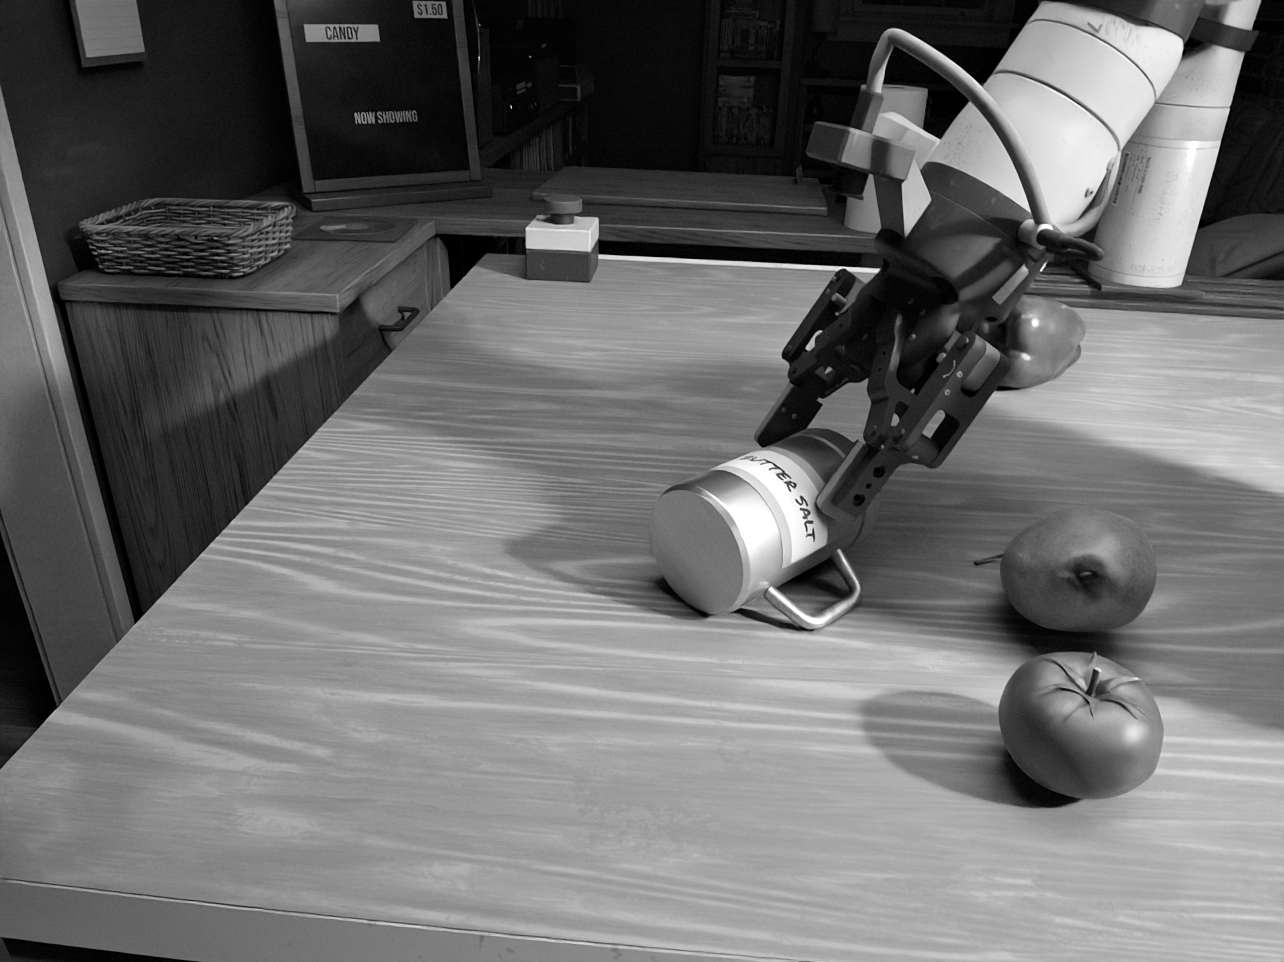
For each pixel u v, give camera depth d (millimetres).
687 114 5239
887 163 412
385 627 442
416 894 311
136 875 313
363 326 1340
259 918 306
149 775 353
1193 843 338
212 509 1367
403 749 371
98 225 1211
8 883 311
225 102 1651
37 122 1185
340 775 357
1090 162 416
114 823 332
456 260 2184
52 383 1235
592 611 458
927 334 433
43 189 1205
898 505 564
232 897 307
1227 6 813
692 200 1737
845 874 323
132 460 1341
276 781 353
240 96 1703
